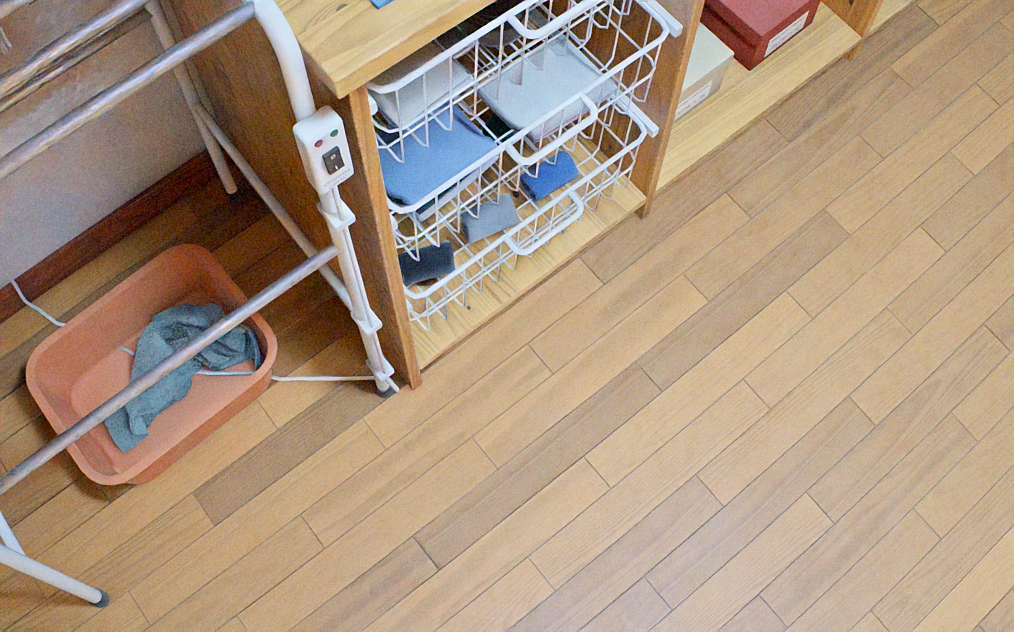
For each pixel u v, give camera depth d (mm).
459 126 1443
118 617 1563
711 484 1651
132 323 1729
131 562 1599
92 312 1644
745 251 1819
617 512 1633
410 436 1685
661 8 1382
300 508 1637
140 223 1832
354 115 1001
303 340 1754
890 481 1649
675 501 1640
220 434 1686
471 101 1851
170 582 1587
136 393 1164
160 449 1552
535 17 1683
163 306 1756
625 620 1565
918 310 1772
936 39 2014
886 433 1682
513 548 1611
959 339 1749
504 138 1725
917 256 1815
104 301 1651
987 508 1627
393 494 1647
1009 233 1834
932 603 1567
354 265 1251
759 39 1787
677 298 1783
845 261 1811
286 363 1737
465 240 1739
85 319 1640
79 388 1713
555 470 1662
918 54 1998
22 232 1650
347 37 923
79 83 1496
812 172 1885
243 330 1699
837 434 1683
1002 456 1663
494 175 1789
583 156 1804
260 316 1640
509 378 1725
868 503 1635
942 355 1738
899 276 1799
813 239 1829
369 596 1581
